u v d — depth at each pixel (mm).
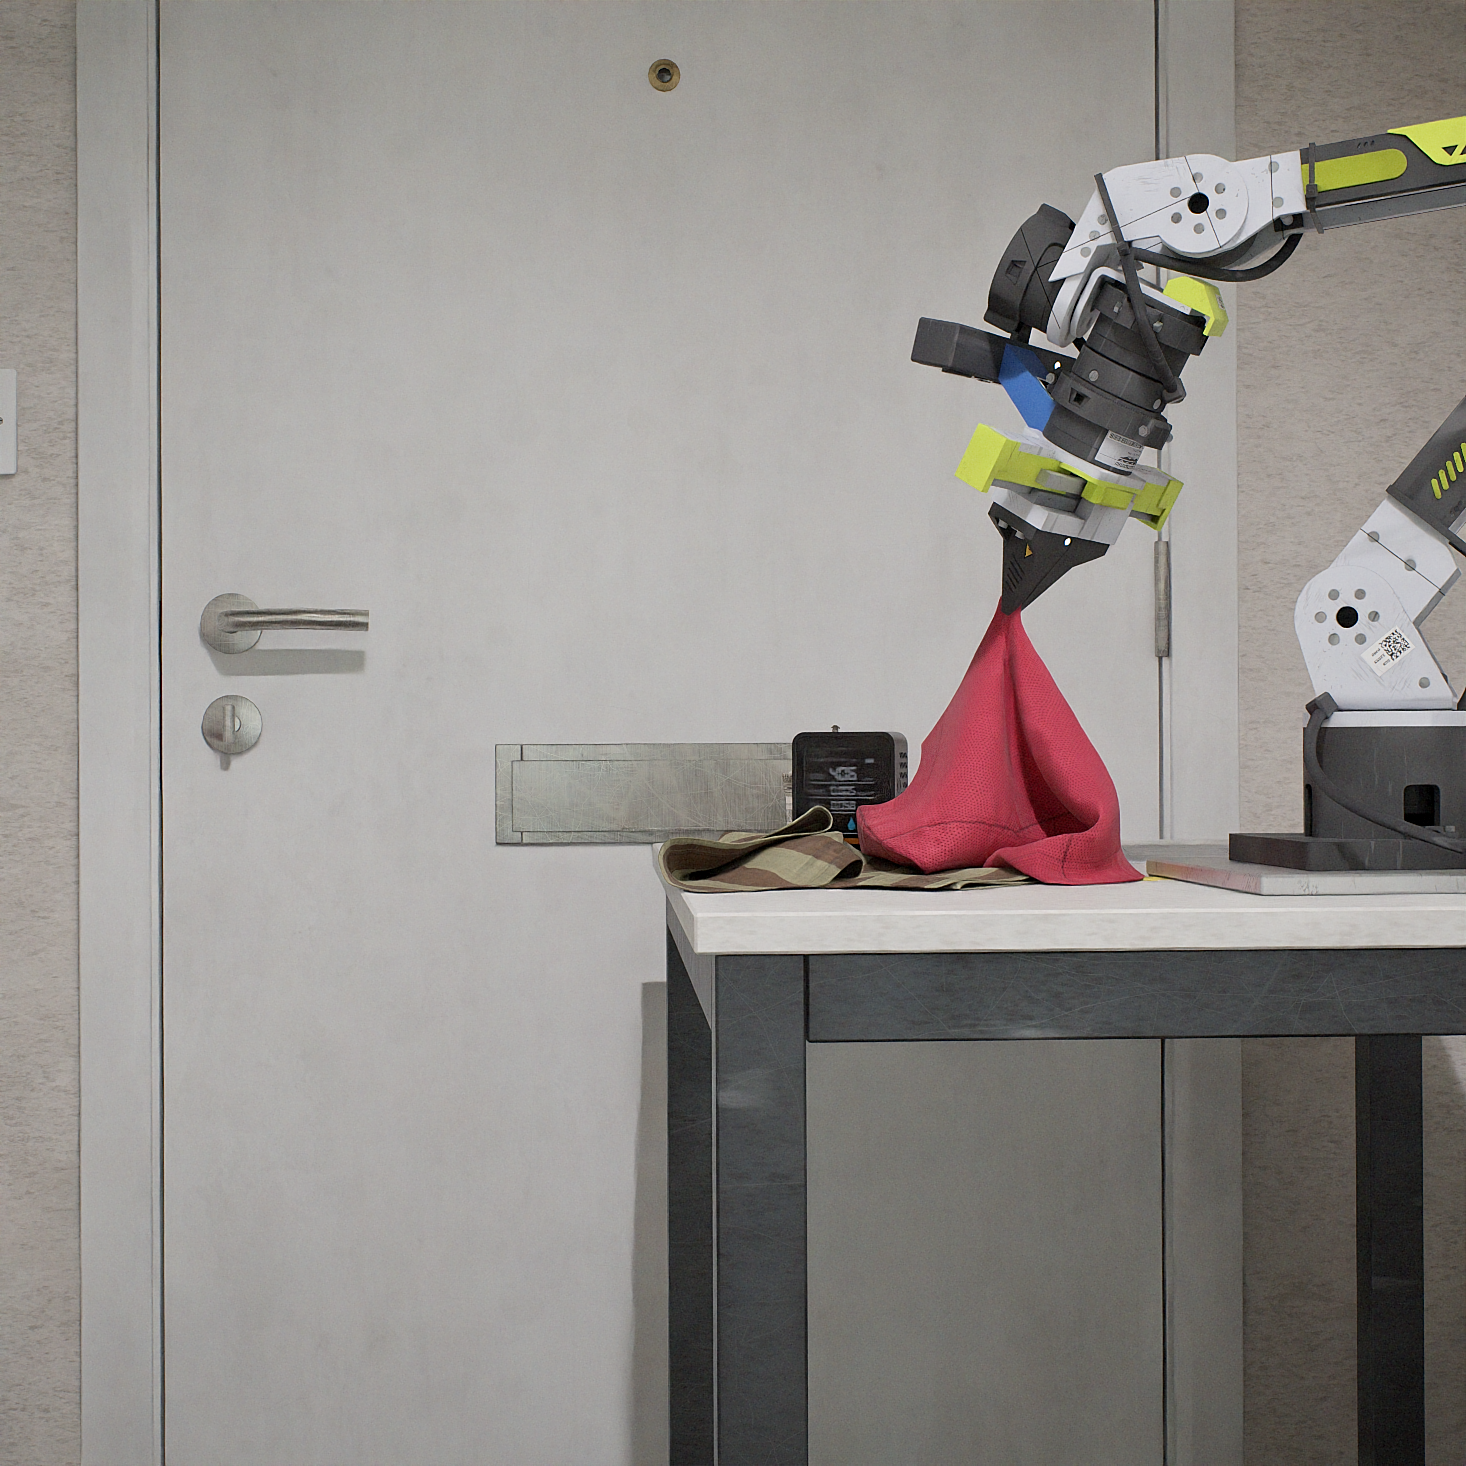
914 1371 2282
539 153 2266
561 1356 2260
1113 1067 2296
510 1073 2259
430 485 2257
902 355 2288
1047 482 1471
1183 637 2286
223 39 2247
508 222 2264
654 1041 2268
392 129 2257
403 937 2253
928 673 2287
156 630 2237
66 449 2234
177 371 2243
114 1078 2217
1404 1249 2084
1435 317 2320
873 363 2286
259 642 2246
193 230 2245
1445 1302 2314
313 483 2250
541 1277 2260
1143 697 2301
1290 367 2310
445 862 2256
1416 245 2319
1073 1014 1240
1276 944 1235
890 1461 2280
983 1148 2288
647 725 2269
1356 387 2314
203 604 2243
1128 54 2304
